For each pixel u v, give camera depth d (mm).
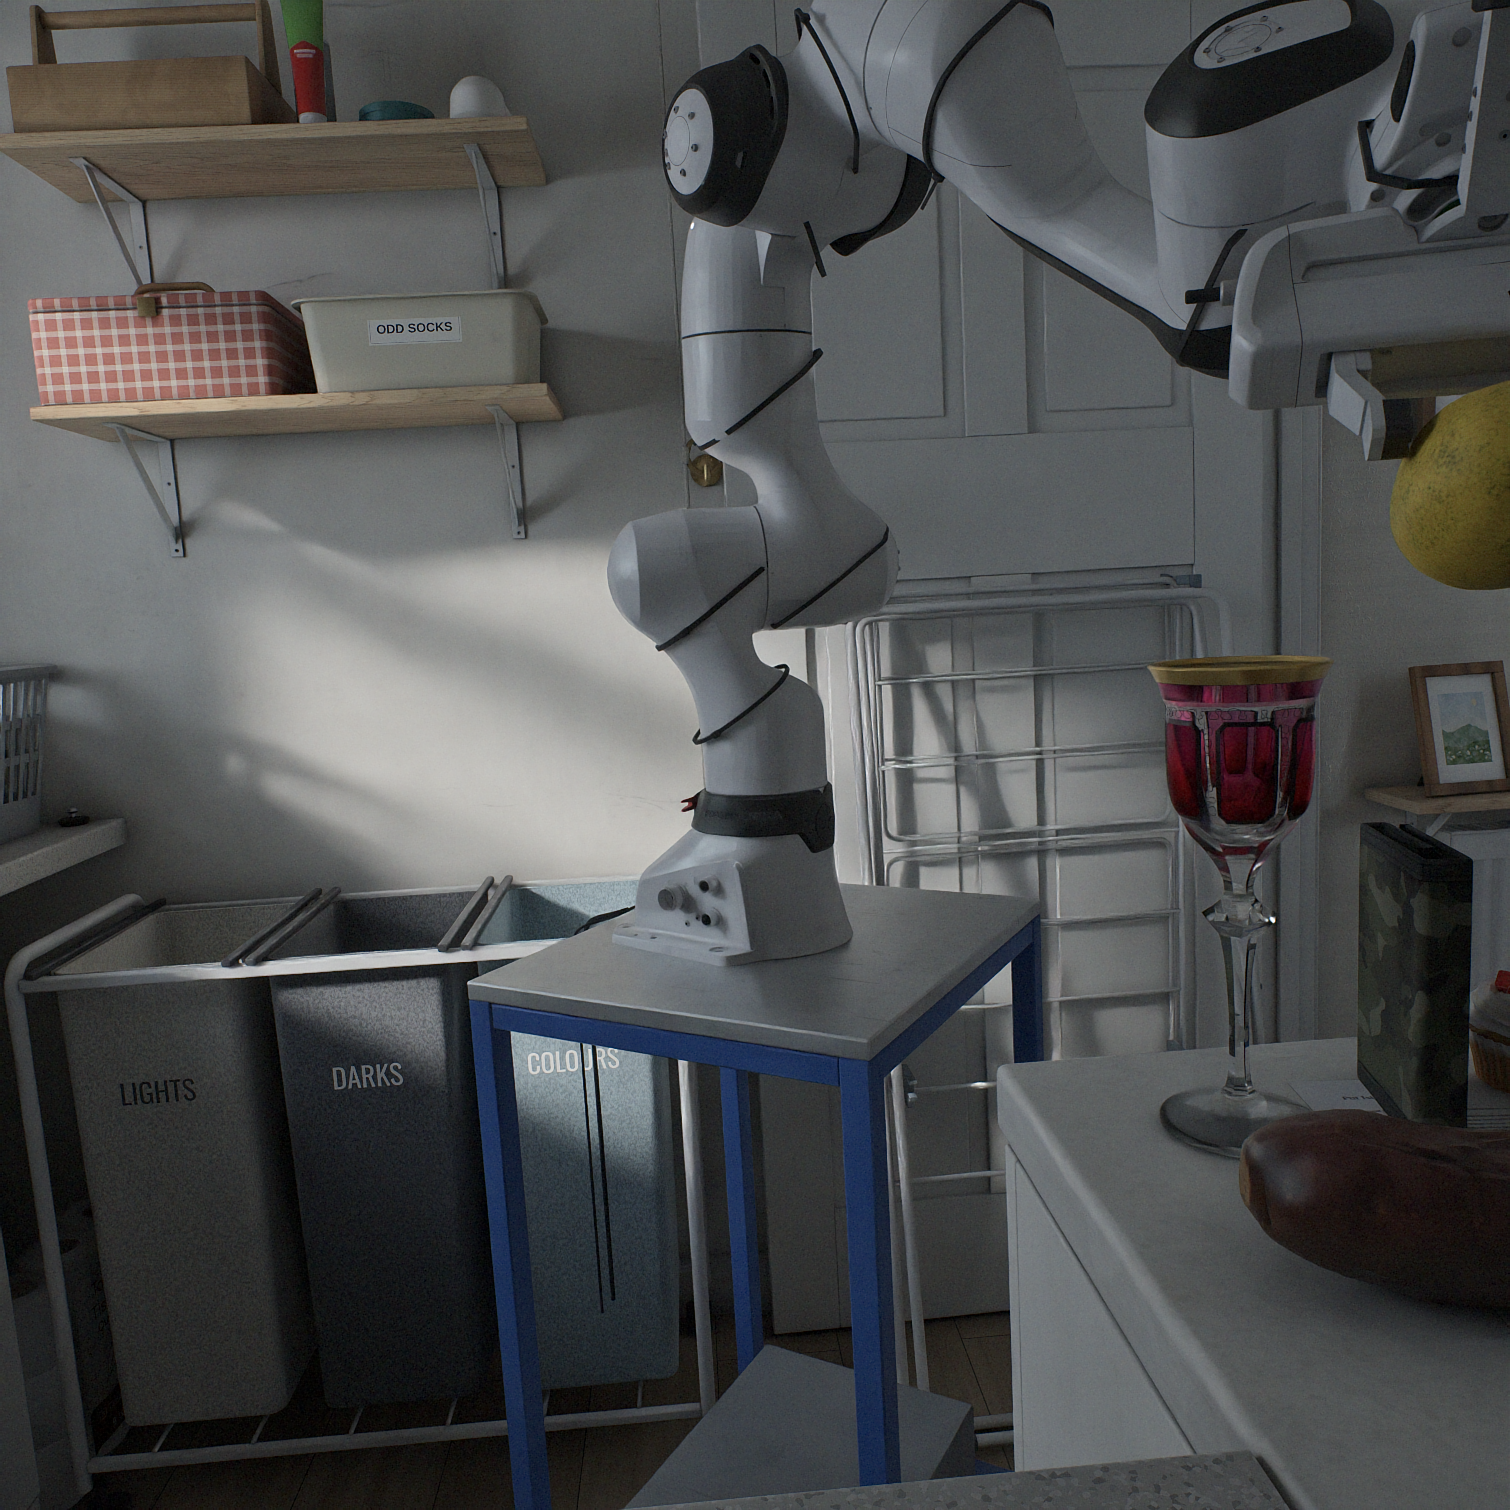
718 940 1054
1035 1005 1180
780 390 971
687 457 1746
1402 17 568
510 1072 1033
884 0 751
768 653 1748
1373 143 537
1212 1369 388
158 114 1508
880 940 1070
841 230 936
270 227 1721
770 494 1018
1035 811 1812
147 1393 1554
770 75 819
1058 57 741
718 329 962
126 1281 1530
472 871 1859
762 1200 1958
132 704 1795
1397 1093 543
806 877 1043
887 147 894
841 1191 1874
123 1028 1484
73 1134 1875
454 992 1528
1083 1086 609
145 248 1710
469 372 1582
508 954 1470
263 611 1789
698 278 965
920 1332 1612
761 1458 1175
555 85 1719
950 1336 1871
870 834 1687
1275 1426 360
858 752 1658
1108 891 1842
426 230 1734
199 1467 1672
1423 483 460
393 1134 1524
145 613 1779
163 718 1801
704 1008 917
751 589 1006
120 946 1649
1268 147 576
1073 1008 1862
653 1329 1585
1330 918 1955
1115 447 1751
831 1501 340
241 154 1556
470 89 1542
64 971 1501
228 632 1790
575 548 1805
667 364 1779
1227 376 687
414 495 1781
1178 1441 412
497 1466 1641
